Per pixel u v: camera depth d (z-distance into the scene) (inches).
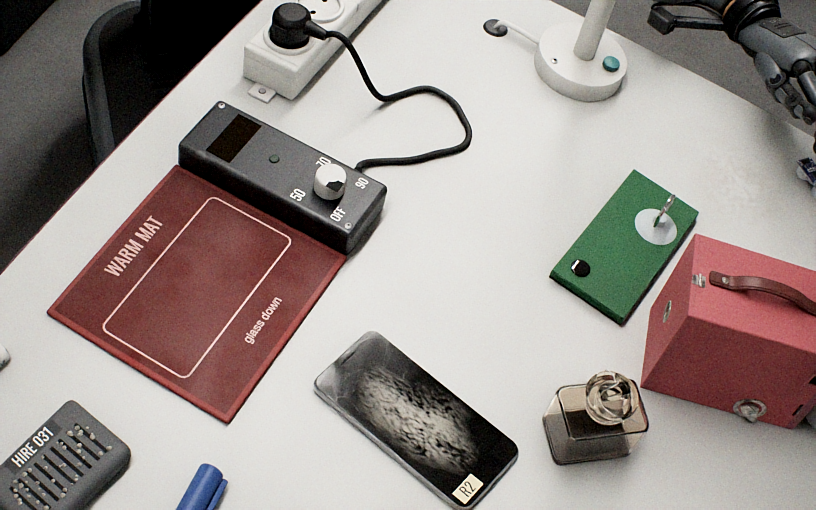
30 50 82.61
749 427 34.66
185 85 39.26
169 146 37.53
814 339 31.75
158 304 33.63
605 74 41.86
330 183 35.28
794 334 31.73
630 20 95.81
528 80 42.19
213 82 39.55
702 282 32.27
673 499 32.74
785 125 43.35
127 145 37.26
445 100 40.84
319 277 35.17
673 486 33.00
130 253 34.53
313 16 40.08
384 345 33.94
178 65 70.43
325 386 32.79
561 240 37.88
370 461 31.97
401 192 37.96
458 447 32.31
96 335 32.63
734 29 42.54
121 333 32.82
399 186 38.10
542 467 32.73
